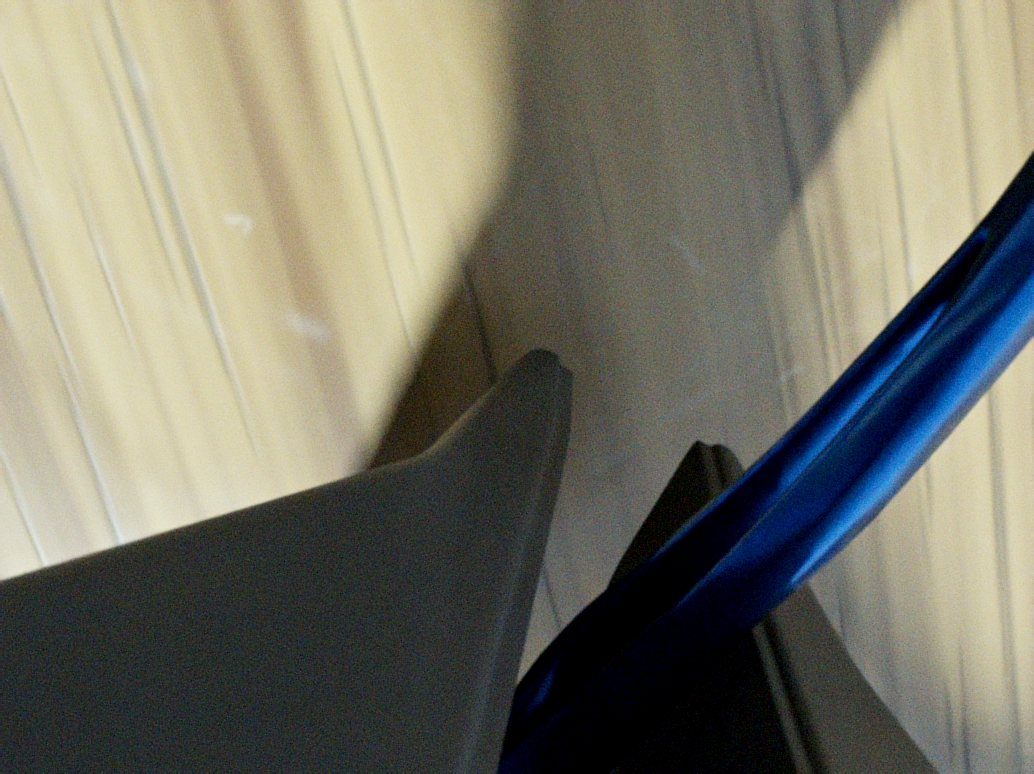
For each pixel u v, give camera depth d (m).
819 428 0.076
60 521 0.101
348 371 0.103
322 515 0.061
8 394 0.096
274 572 0.055
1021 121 0.112
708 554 0.078
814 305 0.112
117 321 0.096
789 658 0.074
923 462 0.073
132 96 0.091
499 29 0.097
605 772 0.077
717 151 0.105
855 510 0.072
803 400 0.115
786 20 0.103
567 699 0.079
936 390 0.071
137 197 0.094
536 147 0.101
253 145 0.095
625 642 0.080
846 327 0.114
